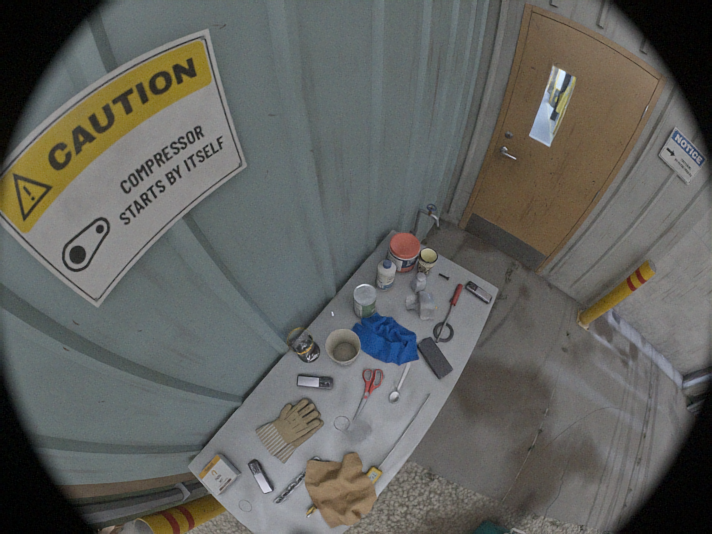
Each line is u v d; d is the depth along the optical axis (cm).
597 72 62.1
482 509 100.5
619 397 124.1
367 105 58.6
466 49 86.2
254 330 69.5
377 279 103.0
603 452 99.3
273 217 54.1
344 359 90.7
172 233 32.0
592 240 141.4
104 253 21.7
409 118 82.2
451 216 236.2
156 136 21.5
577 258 162.6
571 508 78.6
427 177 137.8
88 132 12.8
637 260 111.8
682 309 92.5
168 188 27.3
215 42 20.6
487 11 74.5
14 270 9.1
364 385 85.4
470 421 141.5
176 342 43.8
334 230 81.4
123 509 27.6
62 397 17.6
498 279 205.3
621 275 131.4
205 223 38.9
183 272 39.1
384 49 45.8
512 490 104.8
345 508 56.0
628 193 94.9
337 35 35.6
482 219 211.9
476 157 173.4
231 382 71.2
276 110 38.1
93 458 23.3
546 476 104.5
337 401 82.1
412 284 106.1
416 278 100.5
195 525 52.1
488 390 152.9
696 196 44.8
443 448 132.5
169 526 39.1
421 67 65.9
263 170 44.3
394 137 81.1
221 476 59.3
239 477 62.9
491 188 183.3
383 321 97.0
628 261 120.7
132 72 13.4
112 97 13.2
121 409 32.2
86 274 19.7
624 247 118.7
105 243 21.4
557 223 158.4
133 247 26.0
